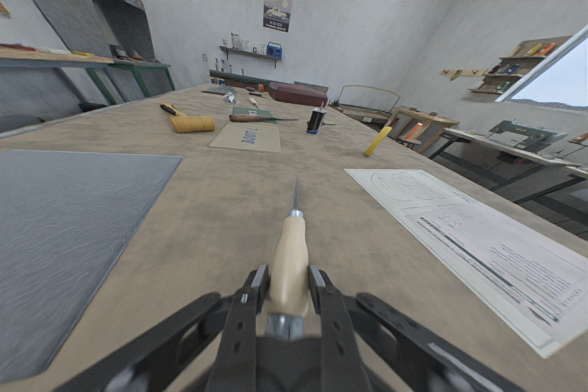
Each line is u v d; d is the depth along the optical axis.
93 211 0.194
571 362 0.146
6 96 1.380
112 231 0.177
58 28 1.672
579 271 0.240
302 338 0.058
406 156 0.579
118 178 0.248
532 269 0.229
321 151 0.489
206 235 0.195
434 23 2.706
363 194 0.325
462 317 0.163
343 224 0.246
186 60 2.774
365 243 0.223
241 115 0.589
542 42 1.716
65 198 0.203
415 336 0.057
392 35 2.780
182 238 0.187
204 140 0.424
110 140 0.349
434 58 2.789
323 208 0.270
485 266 0.221
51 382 0.097
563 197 1.585
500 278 0.208
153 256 0.166
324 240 0.216
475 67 2.256
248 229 0.212
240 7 2.338
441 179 0.452
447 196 0.373
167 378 0.056
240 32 2.555
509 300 0.185
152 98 0.704
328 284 0.102
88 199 0.207
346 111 3.434
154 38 2.511
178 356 0.060
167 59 2.737
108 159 0.284
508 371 0.134
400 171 0.454
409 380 0.056
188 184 0.268
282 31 2.593
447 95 2.582
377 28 2.684
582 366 0.145
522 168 1.834
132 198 0.219
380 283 0.179
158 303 0.136
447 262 0.217
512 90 1.962
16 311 0.116
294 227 0.160
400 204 0.315
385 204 0.308
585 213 1.349
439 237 0.254
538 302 0.189
